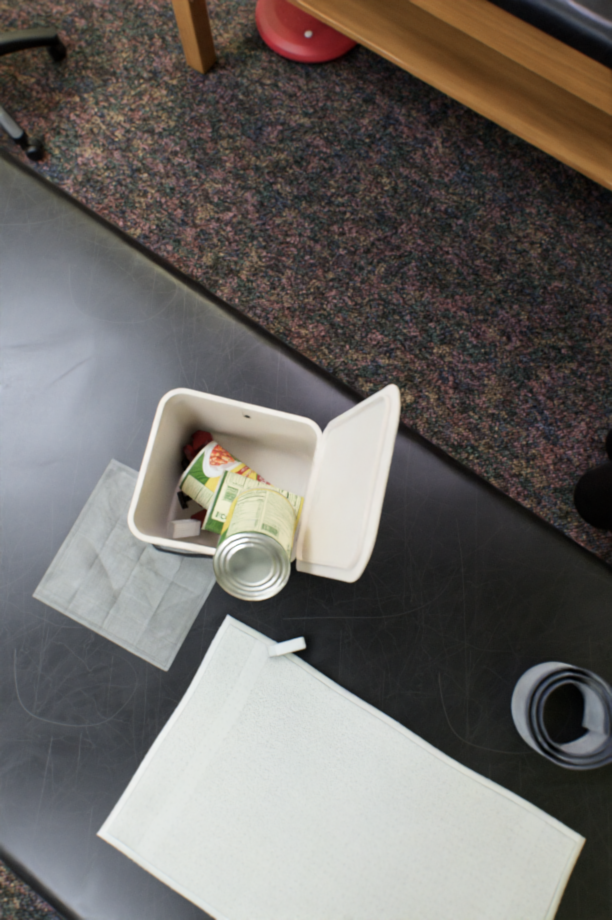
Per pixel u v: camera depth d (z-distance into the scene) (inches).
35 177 40.56
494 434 66.60
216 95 76.20
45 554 35.15
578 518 64.56
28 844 32.16
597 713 31.32
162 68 77.20
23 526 35.51
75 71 77.41
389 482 35.58
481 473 65.77
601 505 59.11
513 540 34.79
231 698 33.15
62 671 33.81
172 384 37.07
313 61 75.52
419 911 30.89
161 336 37.74
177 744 32.74
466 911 30.84
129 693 33.50
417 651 33.61
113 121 75.78
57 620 34.38
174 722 32.96
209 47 74.45
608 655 33.37
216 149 74.63
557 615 33.85
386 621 33.97
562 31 43.21
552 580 34.27
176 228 72.57
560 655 33.40
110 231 39.51
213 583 34.57
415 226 71.90
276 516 27.01
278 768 32.38
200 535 34.99
